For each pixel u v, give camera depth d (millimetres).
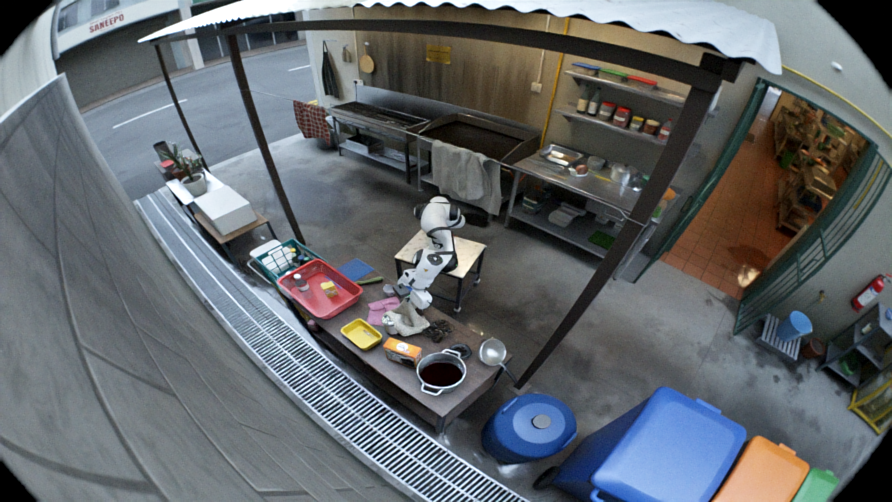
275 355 2375
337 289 2020
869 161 1189
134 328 547
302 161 4433
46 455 105
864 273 1631
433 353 1725
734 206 3852
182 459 291
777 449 946
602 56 622
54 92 1079
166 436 312
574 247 3215
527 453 1428
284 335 2553
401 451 1883
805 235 1995
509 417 1544
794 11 883
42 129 635
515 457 1512
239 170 4316
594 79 2201
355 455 1852
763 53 409
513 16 2344
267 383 1843
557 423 1497
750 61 441
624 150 2640
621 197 2472
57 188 599
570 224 3111
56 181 602
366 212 3584
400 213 3570
